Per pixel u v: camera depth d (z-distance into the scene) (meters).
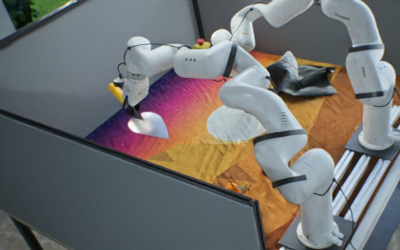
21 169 1.449
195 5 2.558
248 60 1.366
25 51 1.826
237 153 1.892
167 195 1.012
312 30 2.256
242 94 1.254
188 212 1.004
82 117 2.130
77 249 1.612
